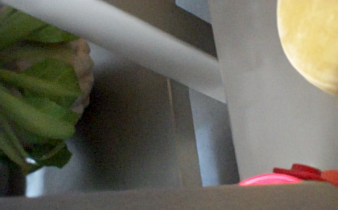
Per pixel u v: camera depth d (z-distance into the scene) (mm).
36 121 622
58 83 639
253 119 422
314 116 385
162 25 517
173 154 599
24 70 638
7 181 821
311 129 384
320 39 364
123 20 495
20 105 624
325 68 355
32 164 693
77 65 672
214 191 50
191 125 631
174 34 523
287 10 392
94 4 477
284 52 421
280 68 419
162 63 546
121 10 488
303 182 52
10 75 640
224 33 472
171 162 597
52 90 636
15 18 653
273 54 428
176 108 627
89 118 730
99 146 697
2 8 695
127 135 664
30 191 779
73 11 481
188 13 555
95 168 689
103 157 684
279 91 413
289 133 396
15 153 671
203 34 556
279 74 418
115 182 654
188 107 642
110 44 517
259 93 426
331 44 356
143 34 511
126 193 51
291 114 399
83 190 693
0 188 797
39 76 635
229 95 447
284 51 421
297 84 403
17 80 636
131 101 678
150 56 536
